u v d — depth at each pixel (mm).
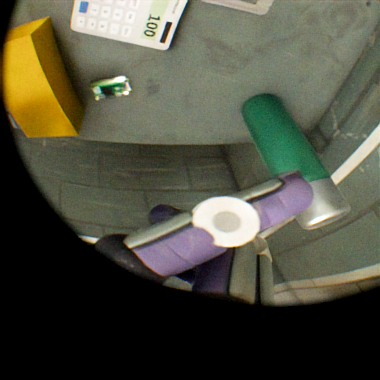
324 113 535
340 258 387
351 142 453
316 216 239
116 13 239
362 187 403
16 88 179
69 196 547
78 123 278
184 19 297
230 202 53
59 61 242
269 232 677
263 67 393
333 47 417
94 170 730
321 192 264
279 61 397
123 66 303
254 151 831
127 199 689
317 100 496
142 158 907
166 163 936
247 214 52
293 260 537
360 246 355
